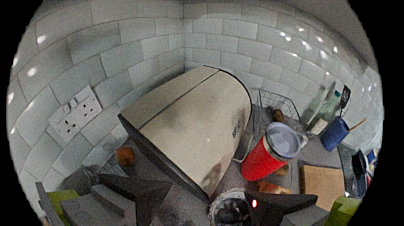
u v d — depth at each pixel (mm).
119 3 158
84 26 116
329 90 264
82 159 202
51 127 108
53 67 87
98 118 246
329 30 124
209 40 450
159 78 451
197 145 198
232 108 296
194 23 420
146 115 210
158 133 185
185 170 168
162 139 181
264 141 184
